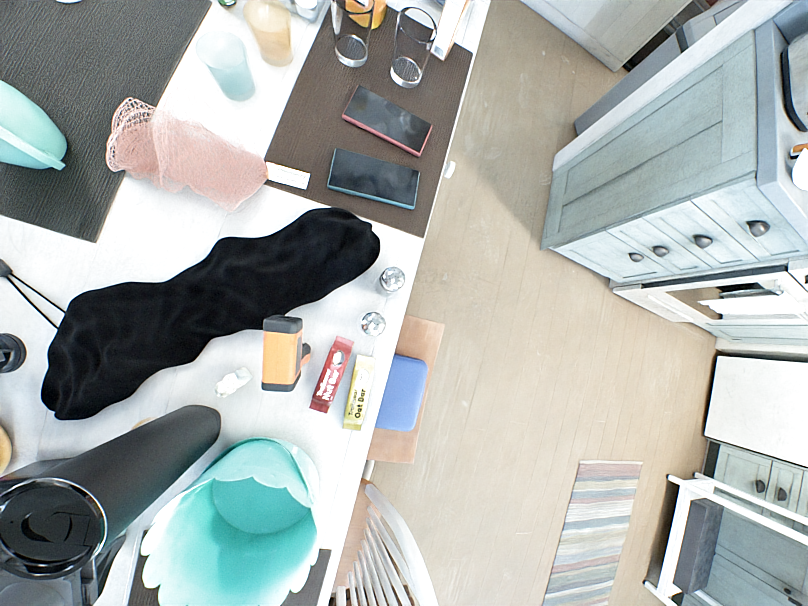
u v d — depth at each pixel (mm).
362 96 393
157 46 317
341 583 672
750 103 598
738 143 614
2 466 256
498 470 1332
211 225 344
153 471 204
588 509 1524
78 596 214
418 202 430
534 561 1410
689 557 1554
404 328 729
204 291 329
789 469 1453
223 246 332
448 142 447
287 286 356
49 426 284
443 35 401
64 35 284
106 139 303
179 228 332
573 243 1199
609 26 1418
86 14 290
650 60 1048
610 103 1271
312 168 382
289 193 375
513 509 1362
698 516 1573
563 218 1291
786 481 1453
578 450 1498
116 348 278
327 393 370
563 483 1466
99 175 301
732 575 1539
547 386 1424
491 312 1322
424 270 1222
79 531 150
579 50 1560
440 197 1249
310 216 344
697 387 1892
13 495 135
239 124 353
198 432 283
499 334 1334
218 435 339
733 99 640
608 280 1576
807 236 645
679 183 754
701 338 1910
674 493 1814
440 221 1247
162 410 325
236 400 353
